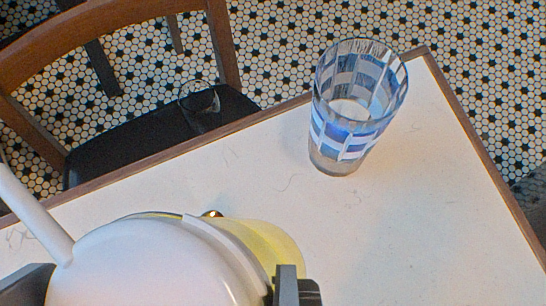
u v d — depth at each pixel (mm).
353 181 390
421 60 413
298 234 379
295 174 389
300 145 394
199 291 110
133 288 115
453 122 403
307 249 377
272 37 1246
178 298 112
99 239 115
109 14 571
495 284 377
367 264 377
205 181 385
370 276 375
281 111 400
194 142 392
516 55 1261
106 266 115
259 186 386
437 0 1284
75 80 1203
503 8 1287
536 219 817
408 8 1276
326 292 371
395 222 384
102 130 1180
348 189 388
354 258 377
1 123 1175
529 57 1261
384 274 376
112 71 1176
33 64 567
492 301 375
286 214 382
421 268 378
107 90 1171
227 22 624
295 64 1233
